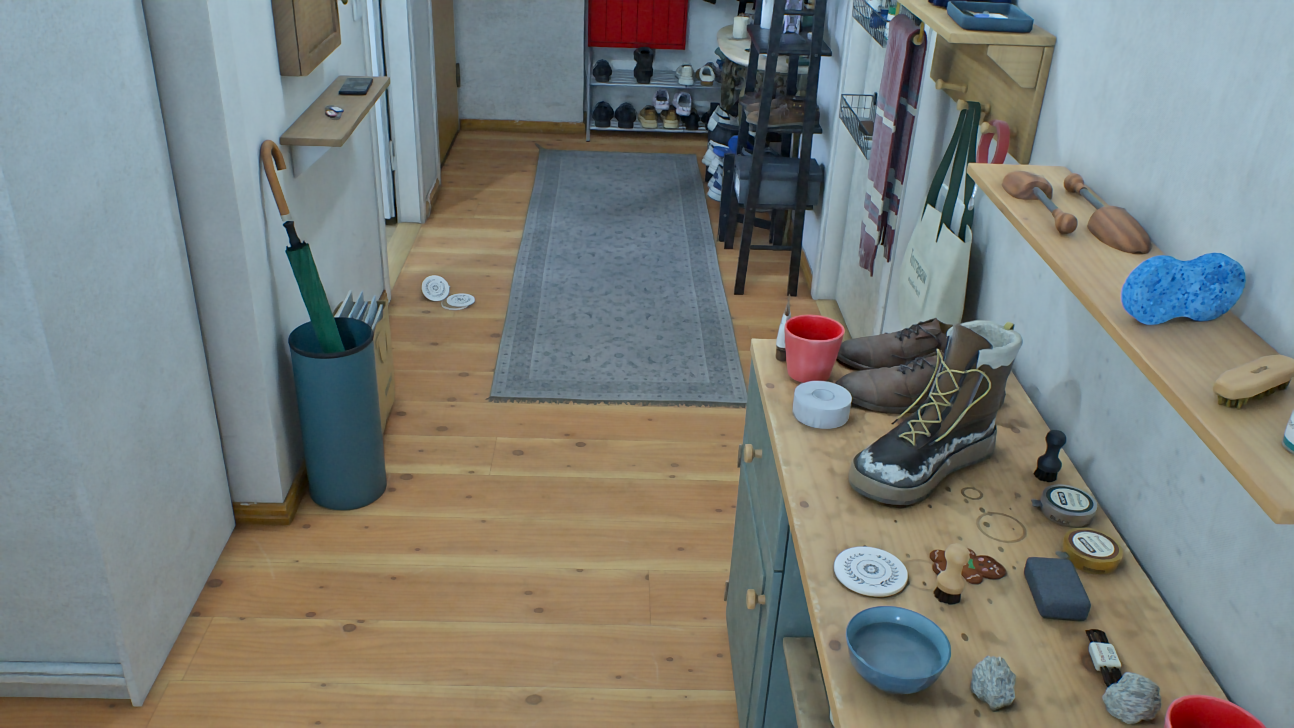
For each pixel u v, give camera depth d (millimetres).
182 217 2310
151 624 2196
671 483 2913
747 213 3851
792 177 3813
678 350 3588
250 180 2373
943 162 2254
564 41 5541
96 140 1908
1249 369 1127
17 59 1649
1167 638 1369
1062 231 1529
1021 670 1309
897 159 2479
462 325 3703
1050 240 1517
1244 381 1103
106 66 1938
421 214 4508
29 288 1711
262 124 2444
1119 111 1639
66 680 2121
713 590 2533
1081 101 1773
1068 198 1679
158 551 2221
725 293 4015
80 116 1849
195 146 2235
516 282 4023
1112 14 1670
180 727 2116
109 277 1972
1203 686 1297
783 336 1964
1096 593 1442
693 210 4770
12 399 1853
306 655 2300
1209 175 1387
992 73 2144
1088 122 1745
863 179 3568
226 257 2356
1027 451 1748
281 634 2353
